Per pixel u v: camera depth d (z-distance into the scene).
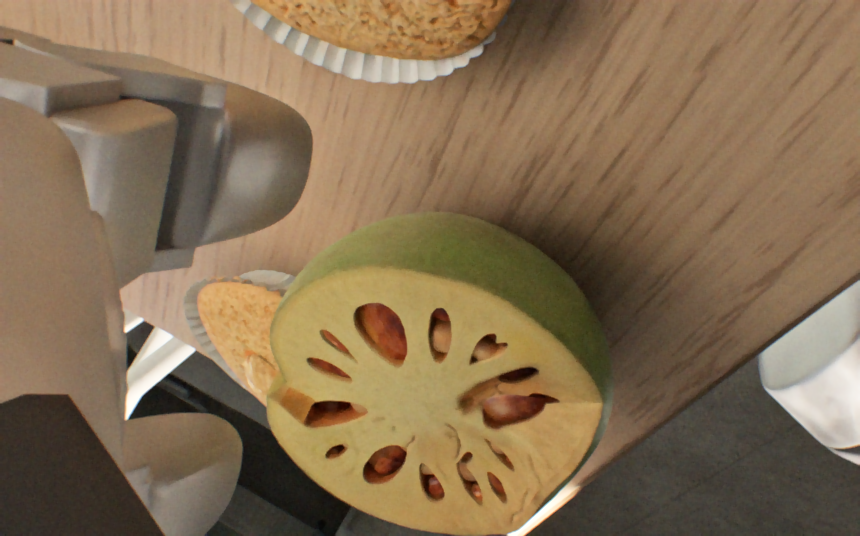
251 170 0.138
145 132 0.102
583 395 0.200
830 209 0.184
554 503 0.321
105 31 0.239
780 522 1.860
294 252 0.276
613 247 0.217
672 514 2.015
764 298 0.208
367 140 0.226
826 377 0.442
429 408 0.211
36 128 0.067
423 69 0.185
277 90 0.227
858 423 0.445
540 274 0.198
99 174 0.094
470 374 0.202
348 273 0.195
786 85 0.169
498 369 0.199
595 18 0.175
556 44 0.183
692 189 0.194
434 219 0.205
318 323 0.206
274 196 0.147
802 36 0.161
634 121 0.188
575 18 0.177
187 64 0.235
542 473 0.208
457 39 0.171
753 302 0.211
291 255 0.278
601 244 0.218
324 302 0.202
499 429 0.210
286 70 0.221
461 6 0.164
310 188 0.250
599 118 0.191
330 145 0.234
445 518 0.231
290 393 0.220
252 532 2.989
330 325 0.205
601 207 0.209
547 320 0.190
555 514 2.249
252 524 2.996
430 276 0.190
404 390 0.210
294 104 0.228
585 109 0.191
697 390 0.243
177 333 0.350
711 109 0.179
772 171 0.183
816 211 0.186
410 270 0.190
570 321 0.194
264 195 0.144
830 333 0.444
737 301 0.212
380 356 0.207
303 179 0.156
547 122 0.198
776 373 0.472
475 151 0.213
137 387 0.928
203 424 0.167
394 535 2.558
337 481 0.230
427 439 0.217
